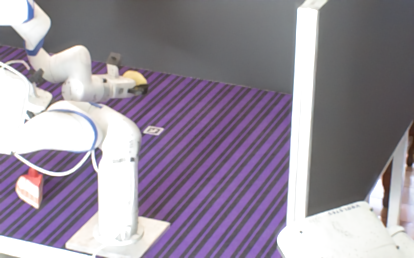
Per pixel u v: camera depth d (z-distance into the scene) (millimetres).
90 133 2877
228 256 3031
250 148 3590
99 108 3012
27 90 2785
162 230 3111
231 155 3545
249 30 3926
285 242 1327
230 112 3820
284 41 3896
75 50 3332
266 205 3275
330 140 2832
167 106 3850
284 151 3577
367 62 3058
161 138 3638
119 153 2943
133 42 4099
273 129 3713
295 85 2634
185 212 3230
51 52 4233
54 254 3055
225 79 4025
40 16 3250
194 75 4062
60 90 3946
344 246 1327
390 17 3224
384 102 3341
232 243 3089
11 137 2785
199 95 3935
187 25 4000
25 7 3146
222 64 4008
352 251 1326
